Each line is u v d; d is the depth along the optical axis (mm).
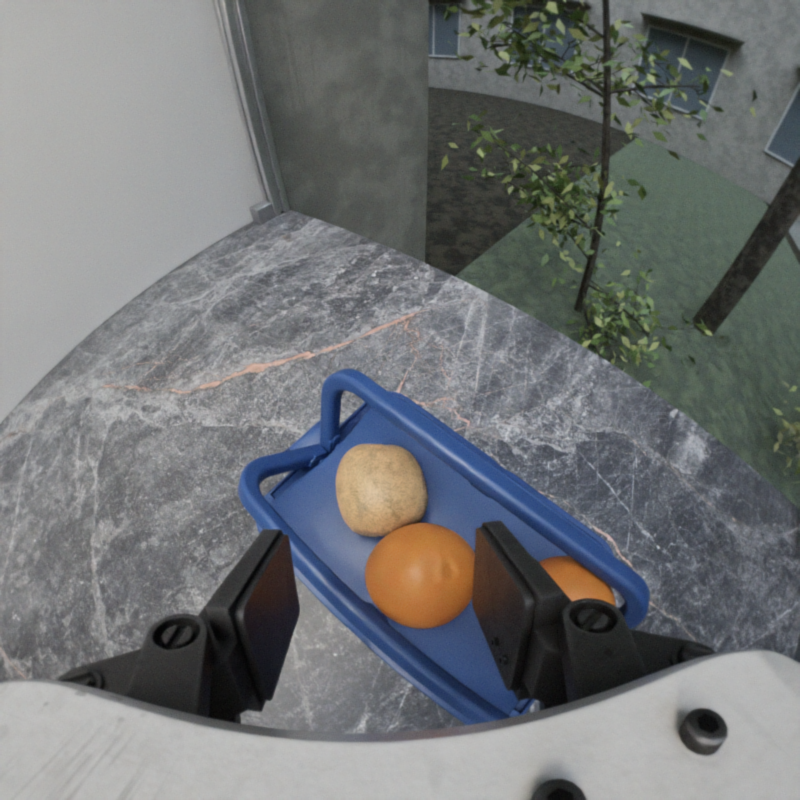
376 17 554
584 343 1352
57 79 207
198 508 313
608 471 320
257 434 361
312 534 177
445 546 127
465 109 4943
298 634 249
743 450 1167
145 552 284
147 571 273
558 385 383
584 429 349
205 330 460
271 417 372
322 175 815
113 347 458
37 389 420
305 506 186
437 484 191
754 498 278
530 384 385
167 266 554
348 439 209
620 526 287
